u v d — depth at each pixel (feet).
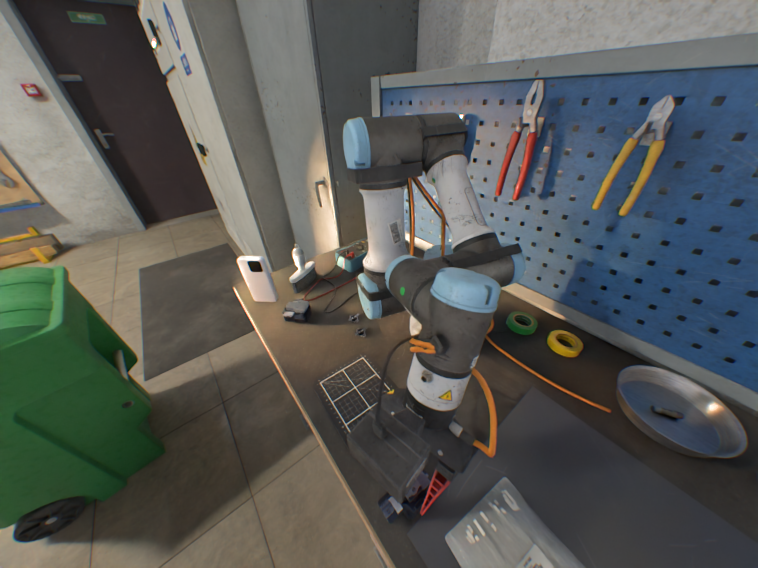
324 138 2.768
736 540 1.024
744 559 0.982
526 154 1.588
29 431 2.510
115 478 3.298
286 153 3.719
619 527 1.068
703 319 1.368
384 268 1.389
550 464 1.258
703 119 1.125
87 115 8.667
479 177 2.045
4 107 7.310
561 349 1.756
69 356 2.498
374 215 1.299
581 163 1.514
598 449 1.303
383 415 0.847
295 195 4.090
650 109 1.231
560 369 1.689
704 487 1.168
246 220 5.287
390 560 1.027
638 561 0.989
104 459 3.199
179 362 5.041
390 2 2.554
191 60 3.722
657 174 1.295
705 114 1.116
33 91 7.407
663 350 1.547
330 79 2.536
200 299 6.638
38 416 2.585
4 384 2.261
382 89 2.462
